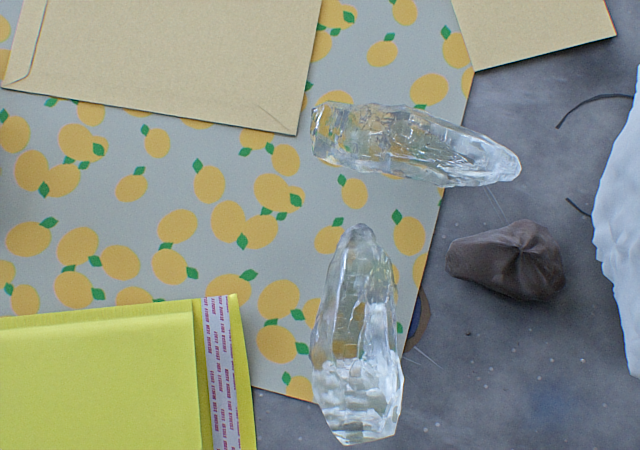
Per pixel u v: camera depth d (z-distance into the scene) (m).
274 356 0.797
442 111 0.844
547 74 0.852
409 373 0.795
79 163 0.835
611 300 0.807
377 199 0.826
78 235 0.821
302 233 0.820
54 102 0.848
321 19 0.863
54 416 0.772
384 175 0.831
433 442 0.783
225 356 0.793
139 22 0.862
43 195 0.829
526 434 0.783
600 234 0.784
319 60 0.855
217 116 0.842
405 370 0.795
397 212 0.824
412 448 0.782
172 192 0.829
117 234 0.821
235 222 0.823
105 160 0.836
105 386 0.778
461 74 0.851
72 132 0.841
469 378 0.794
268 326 0.803
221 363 0.792
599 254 0.797
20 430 0.770
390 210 0.824
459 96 0.847
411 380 0.794
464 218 0.823
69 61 0.855
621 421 0.785
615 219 0.767
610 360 0.796
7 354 0.784
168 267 0.814
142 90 0.848
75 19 0.863
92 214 0.825
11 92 0.850
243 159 0.835
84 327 0.791
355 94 0.848
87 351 0.785
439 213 0.825
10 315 0.806
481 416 0.787
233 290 0.810
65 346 0.786
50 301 0.809
